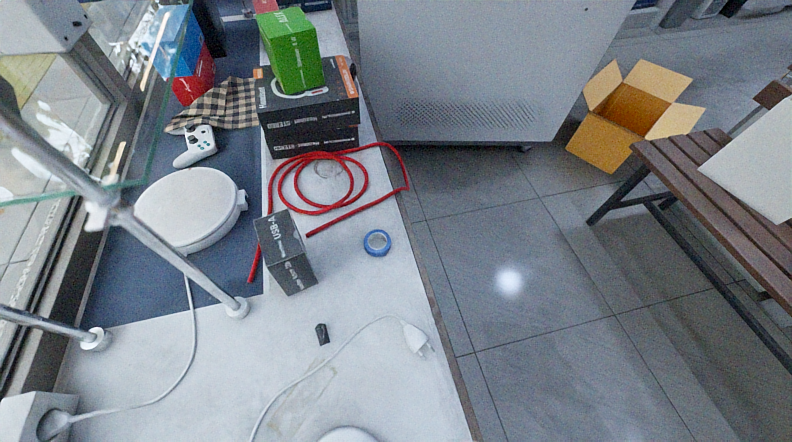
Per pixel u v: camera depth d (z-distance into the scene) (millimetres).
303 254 476
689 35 2568
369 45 1220
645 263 1391
